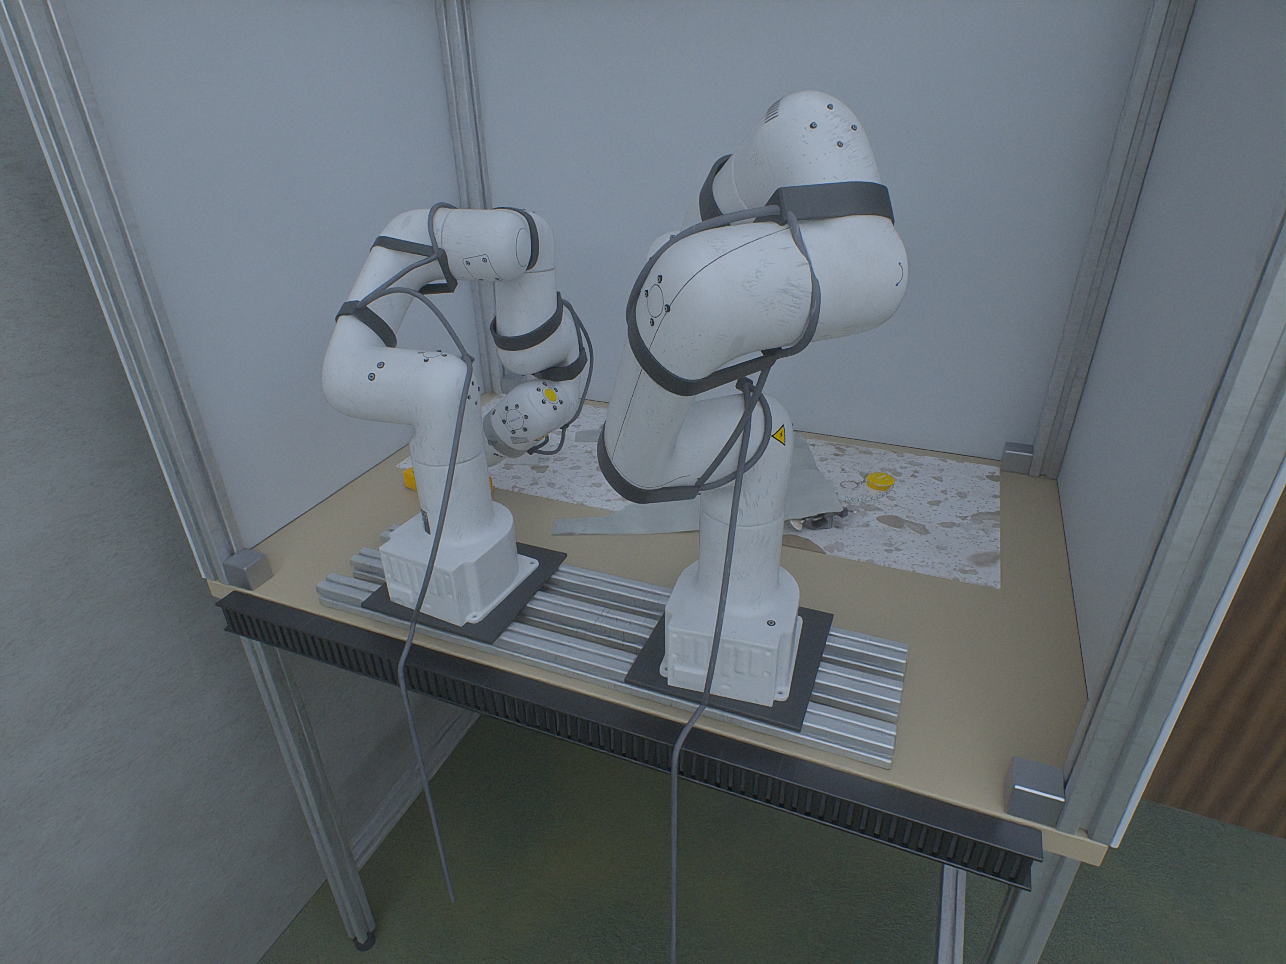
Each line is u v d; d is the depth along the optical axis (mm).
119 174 758
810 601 915
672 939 816
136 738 1074
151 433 879
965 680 795
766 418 638
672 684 745
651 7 1110
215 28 866
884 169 1091
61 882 1010
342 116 1059
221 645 1180
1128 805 600
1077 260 1051
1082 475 988
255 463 1023
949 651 834
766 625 709
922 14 990
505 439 1033
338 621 905
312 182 1031
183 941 1215
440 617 841
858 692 744
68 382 906
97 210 744
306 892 1470
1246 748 1494
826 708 724
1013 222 1059
